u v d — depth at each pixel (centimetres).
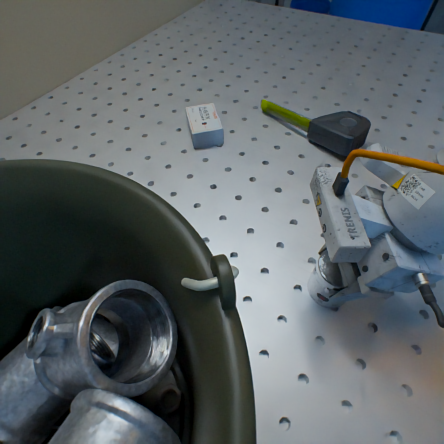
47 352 17.4
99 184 19.7
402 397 31.8
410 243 25.4
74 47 72.1
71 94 70.3
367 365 33.7
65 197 21.0
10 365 21.5
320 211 25.7
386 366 33.6
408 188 23.8
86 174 19.9
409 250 25.7
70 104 67.7
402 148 55.0
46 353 17.4
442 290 38.6
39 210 22.0
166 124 61.8
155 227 17.9
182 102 66.4
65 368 17.8
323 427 30.4
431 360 33.8
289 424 31.2
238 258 42.5
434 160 22.7
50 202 21.5
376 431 30.1
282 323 38.0
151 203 18.0
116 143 58.7
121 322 24.4
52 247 25.4
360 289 29.4
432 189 22.1
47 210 22.0
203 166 53.9
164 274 18.5
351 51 78.1
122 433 14.3
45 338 16.9
